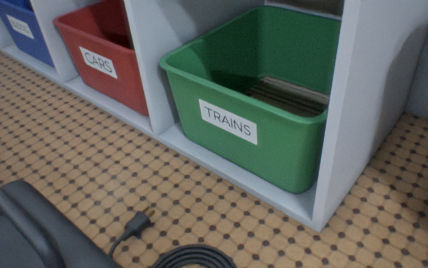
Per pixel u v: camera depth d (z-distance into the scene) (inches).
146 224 22.49
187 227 22.76
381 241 21.18
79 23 34.81
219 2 29.26
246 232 22.21
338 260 20.39
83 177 26.84
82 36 29.68
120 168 27.37
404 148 27.29
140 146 29.28
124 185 25.95
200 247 21.35
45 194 25.71
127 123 31.79
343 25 14.21
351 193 24.15
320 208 20.62
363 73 16.96
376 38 16.60
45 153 29.28
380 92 21.23
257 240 21.72
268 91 32.26
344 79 15.40
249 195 24.53
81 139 30.45
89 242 11.63
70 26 34.21
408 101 30.35
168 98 28.54
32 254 11.17
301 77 33.22
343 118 17.00
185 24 27.11
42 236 10.12
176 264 20.50
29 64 40.89
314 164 21.98
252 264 20.50
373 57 17.34
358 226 22.09
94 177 26.77
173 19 25.98
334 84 15.85
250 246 21.43
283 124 20.09
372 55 17.08
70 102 35.14
